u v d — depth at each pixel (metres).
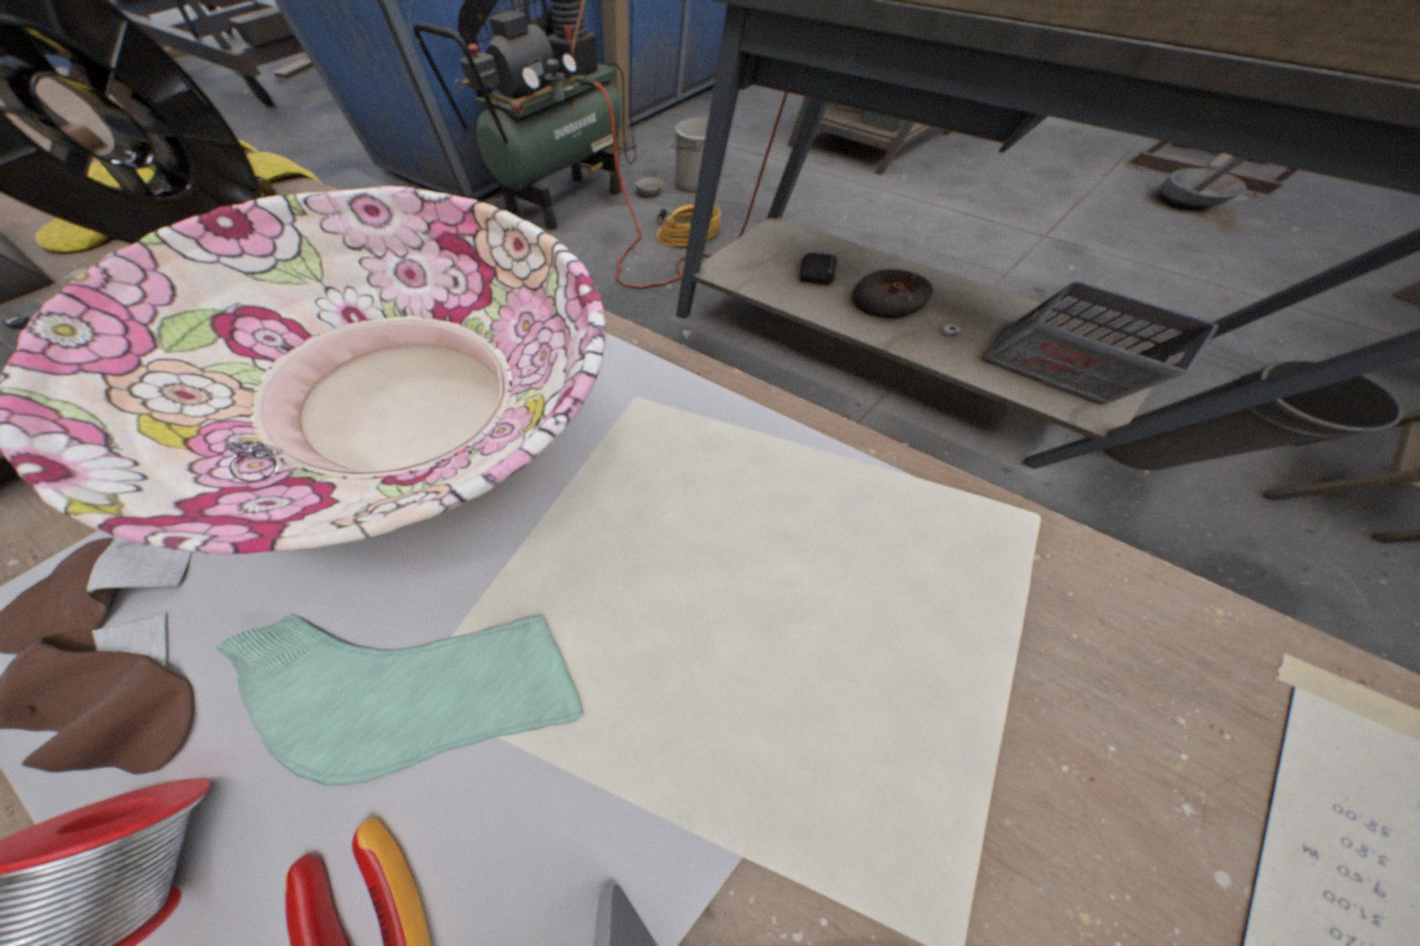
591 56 1.435
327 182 2.032
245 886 0.163
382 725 0.183
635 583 0.214
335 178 2.047
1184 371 0.880
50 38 0.238
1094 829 0.166
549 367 0.181
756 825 0.167
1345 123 0.494
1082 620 0.202
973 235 1.711
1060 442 1.243
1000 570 0.213
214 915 0.159
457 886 0.161
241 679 0.187
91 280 0.166
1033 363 1.088
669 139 2.141
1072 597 0.207
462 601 0.212
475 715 0.185
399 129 1.684
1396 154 0.493
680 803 0.171
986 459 1.223
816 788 0.172
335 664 0.191
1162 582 0.209
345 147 2.189
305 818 0.172
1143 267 1.594
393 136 1.747
